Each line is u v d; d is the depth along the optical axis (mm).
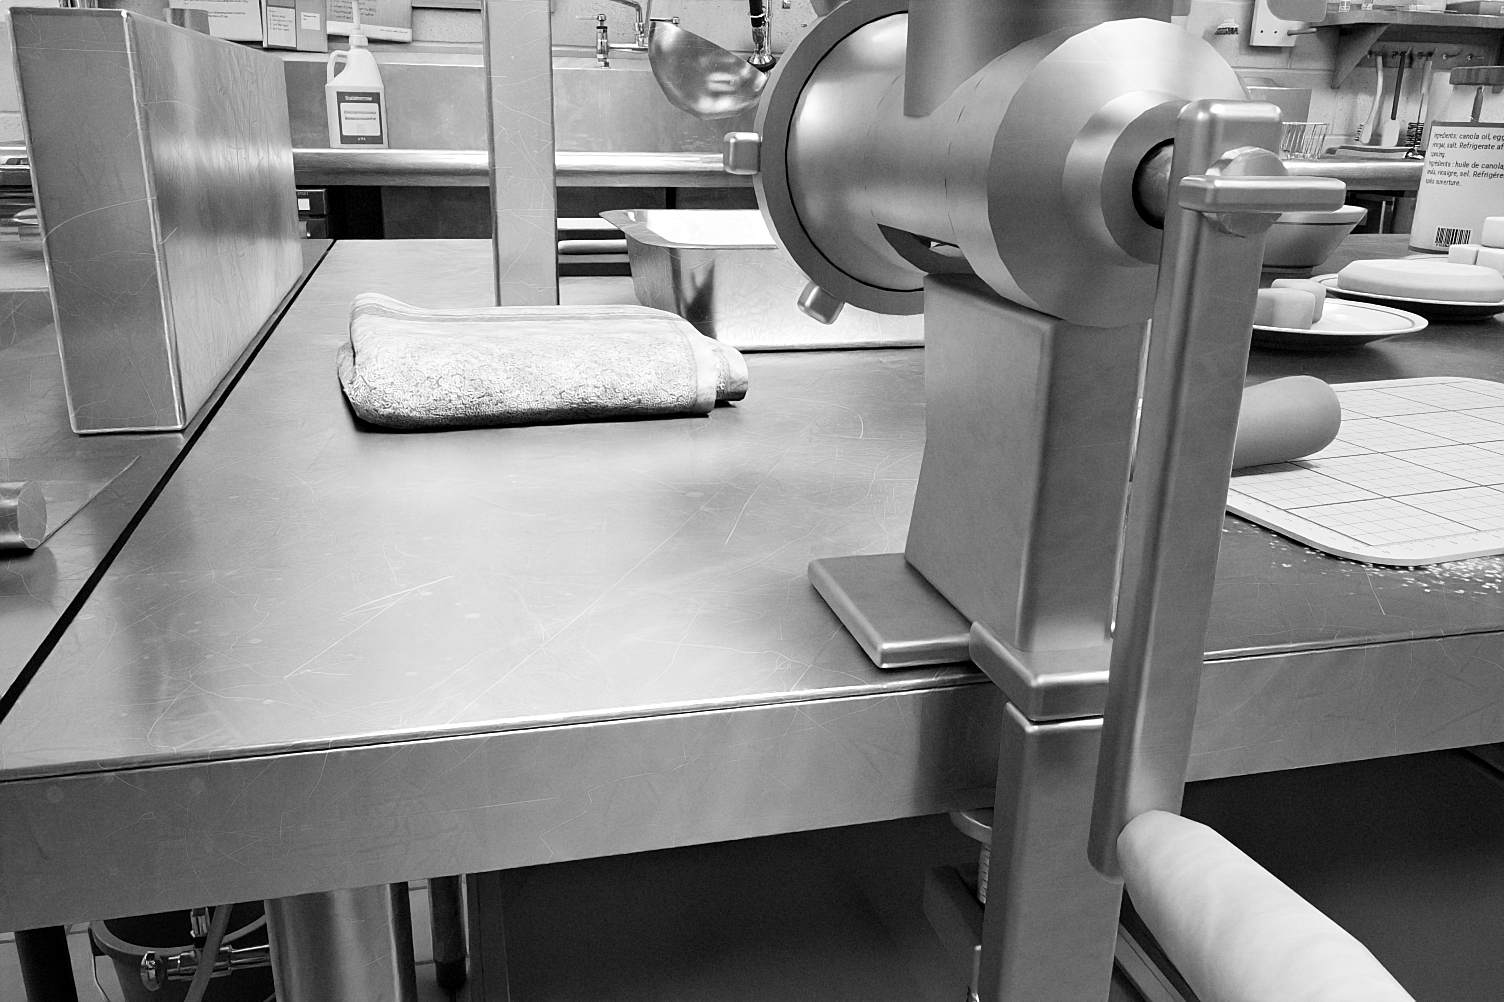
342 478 466
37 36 466
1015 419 286
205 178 600
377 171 2647
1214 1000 220
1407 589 376
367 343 557
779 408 587
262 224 782
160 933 1408
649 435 535
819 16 361
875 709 310
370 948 349
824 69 353
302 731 279
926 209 286
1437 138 1184
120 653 316
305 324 784
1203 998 225
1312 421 474
